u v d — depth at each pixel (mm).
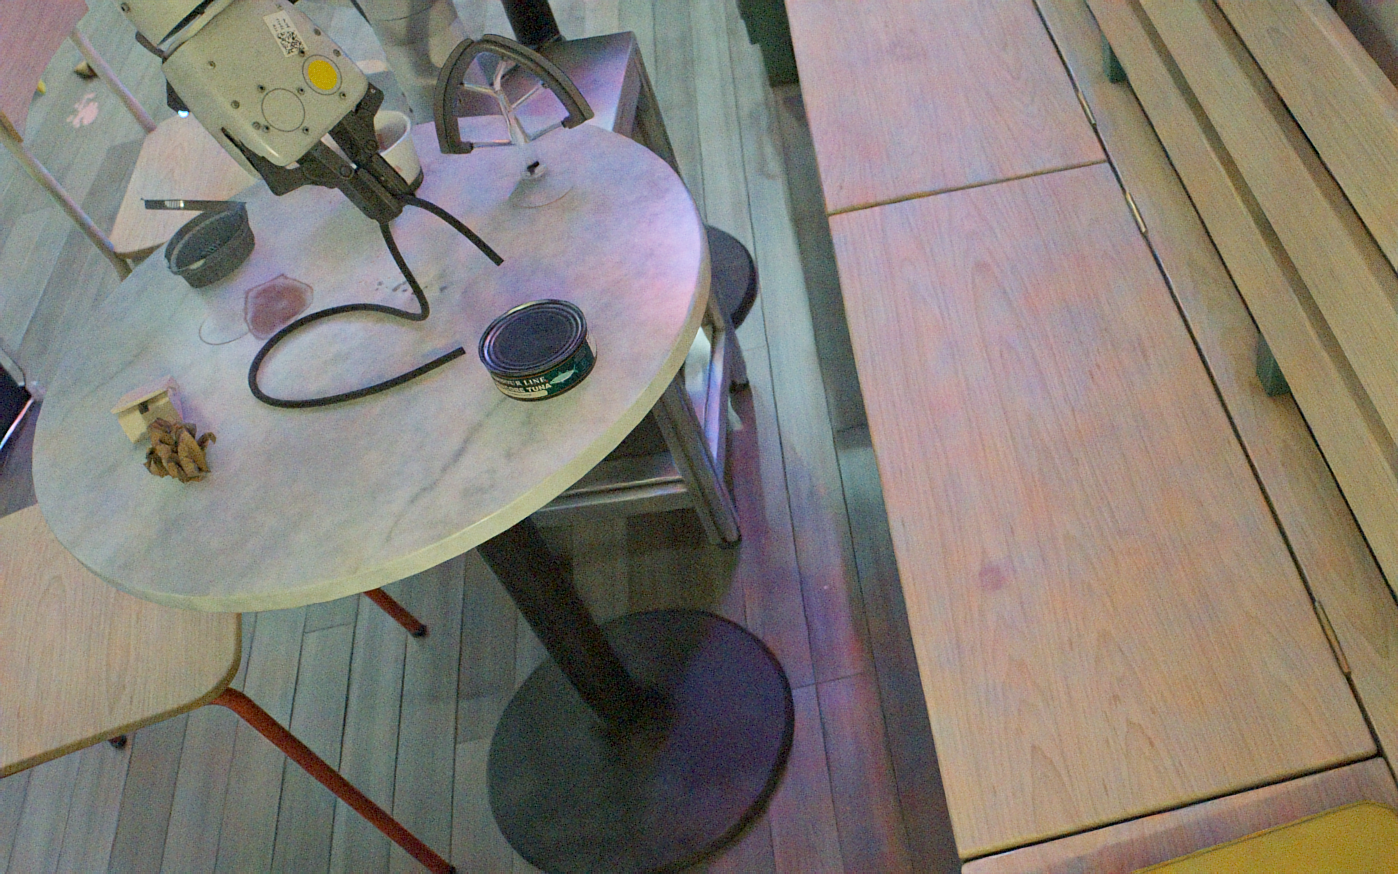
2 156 2645
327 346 984
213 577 841
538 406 926
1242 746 1064
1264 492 1243
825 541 1801
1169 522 1215
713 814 1519
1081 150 1593
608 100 1418
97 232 1576
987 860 1012
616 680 1465
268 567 844
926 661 1130
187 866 1524
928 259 1473
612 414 917
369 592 1621
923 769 1570
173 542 863
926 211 1530
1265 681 1101
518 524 1226
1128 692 1101
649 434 1683
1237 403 1307
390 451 906
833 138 1638
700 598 1749
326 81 786
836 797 1552
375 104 829
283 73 761
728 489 1871
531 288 1012
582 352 927
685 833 1504
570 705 1614
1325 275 1000
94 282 2301
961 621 1155
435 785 1584
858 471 1879
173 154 1740
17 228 2449
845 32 1807
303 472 898
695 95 2545
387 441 913
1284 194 1048
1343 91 875
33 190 2536
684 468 1648
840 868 1494
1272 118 1040
